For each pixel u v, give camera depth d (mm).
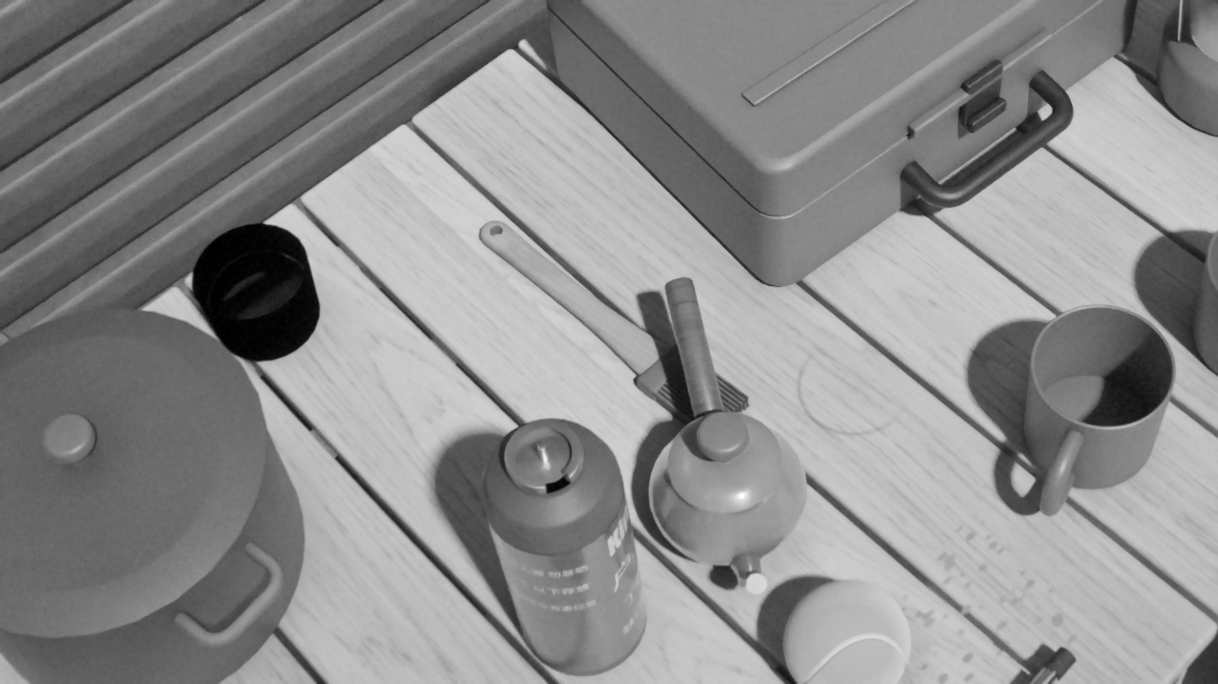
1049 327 1037
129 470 939
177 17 1383
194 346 996
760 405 1095
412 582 1023
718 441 972
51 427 930
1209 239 1162
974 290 1144
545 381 1110
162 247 1506
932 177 1184
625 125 1203
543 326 1137
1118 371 1081
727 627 1001
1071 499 1049
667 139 1155
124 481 935
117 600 895
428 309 1147
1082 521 1036
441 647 996
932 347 1118
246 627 905
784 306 1141
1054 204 1185
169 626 916
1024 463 1068
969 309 1135
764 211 1092
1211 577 1008
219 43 1439
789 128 1080
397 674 986
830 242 1145
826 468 1065
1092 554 1022
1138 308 1130
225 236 1128
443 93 1664
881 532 1037
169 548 912
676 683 980
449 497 1059
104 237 1448
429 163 1224
